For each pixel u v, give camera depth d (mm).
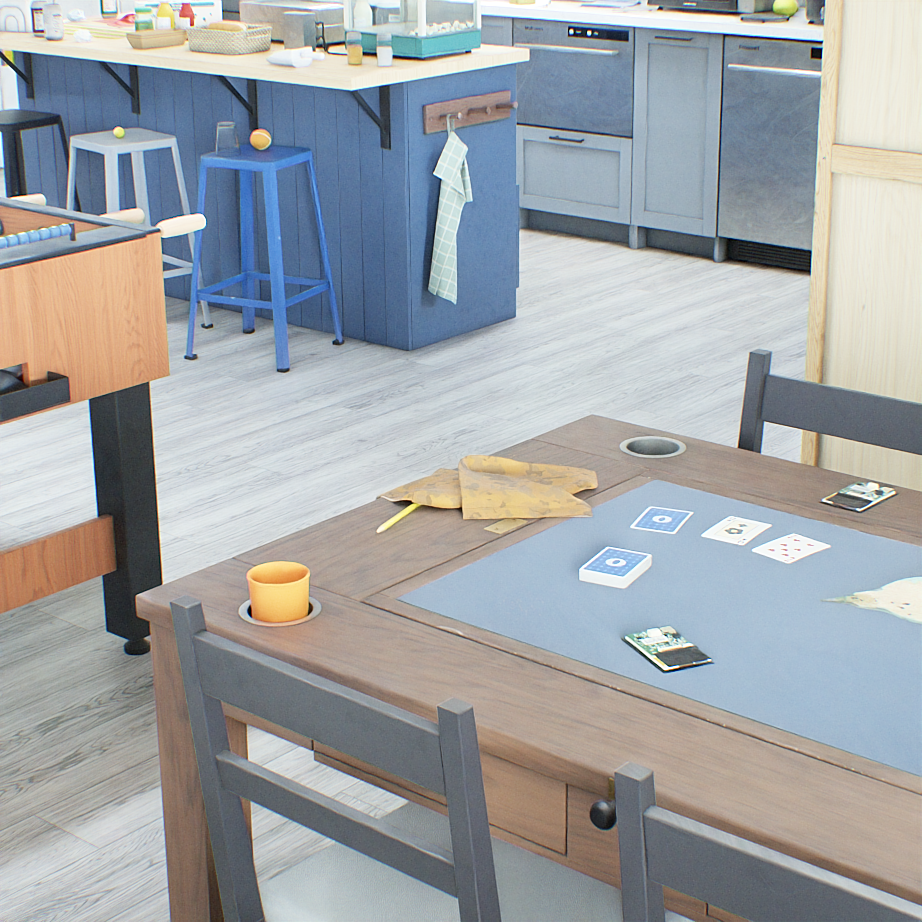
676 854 1679
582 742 1975
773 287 6936
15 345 3517
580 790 1963
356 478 5019
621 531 2544
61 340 3597
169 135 6298
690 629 2242
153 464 3876
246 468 5103
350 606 2315
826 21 4299
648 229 7563
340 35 6413
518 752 1986
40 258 3519
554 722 2018
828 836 1792
